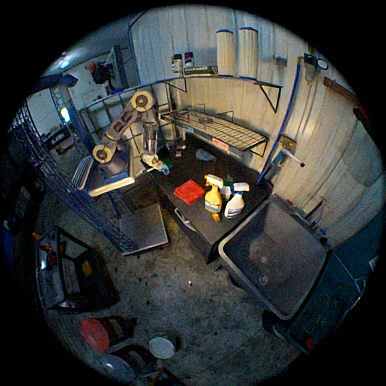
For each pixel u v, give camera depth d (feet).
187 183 3.155
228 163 3.581
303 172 2.057
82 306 2.902
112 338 2.056
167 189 3.182
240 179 3.230
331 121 1.087
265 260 2.860
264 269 2.734
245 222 2.486
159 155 4.106
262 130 2.361
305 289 1.523
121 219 5.493
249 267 2.823
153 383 1.062
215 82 2.472
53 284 1.839
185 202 2.899
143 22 1.794
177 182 3.307
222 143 2.182
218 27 1.180
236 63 1.713
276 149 2.350
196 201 2.895
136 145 4.195
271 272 2.656
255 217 2.703
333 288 1.572
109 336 2.008
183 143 4.566
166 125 4.466
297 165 2.101
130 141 4.031
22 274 2.347
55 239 2.698
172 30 1.807
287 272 2.569
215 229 2.453
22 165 5.109
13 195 4.584
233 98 2.379
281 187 2.725
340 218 1.557
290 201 2.387
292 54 0.821
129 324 2.972
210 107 3.118
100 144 1.837
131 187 5.236
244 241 3.255
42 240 2.643
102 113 2.845
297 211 2.339
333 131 1.141
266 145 2.424
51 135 16.502
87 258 4.359
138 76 4.952
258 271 2.729
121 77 7.146
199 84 2.871
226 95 2.505
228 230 2.417
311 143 1.622
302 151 1.869
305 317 1.431
